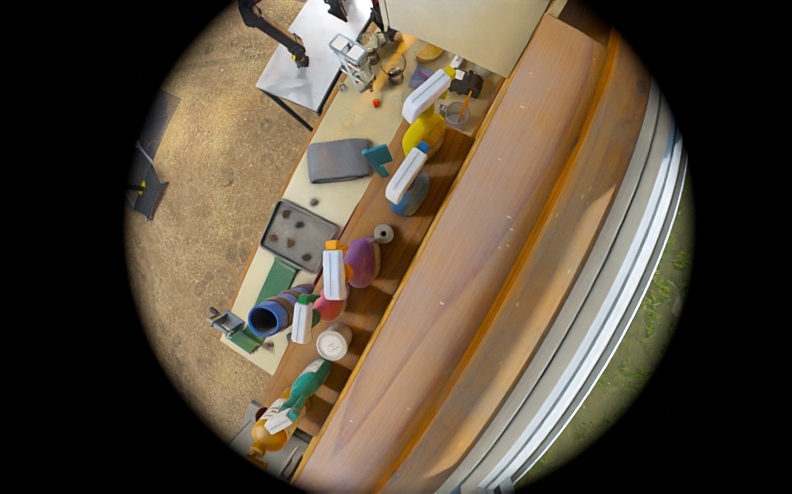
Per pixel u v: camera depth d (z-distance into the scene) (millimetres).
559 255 235
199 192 1971
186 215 1978
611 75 232
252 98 1947
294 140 1922
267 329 752
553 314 234
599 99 237
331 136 1034
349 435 269
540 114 260
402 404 266
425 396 265
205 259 1963
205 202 1966
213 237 1959
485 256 262
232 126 1956
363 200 629
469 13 401
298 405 447
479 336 250
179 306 1980
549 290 235
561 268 234
